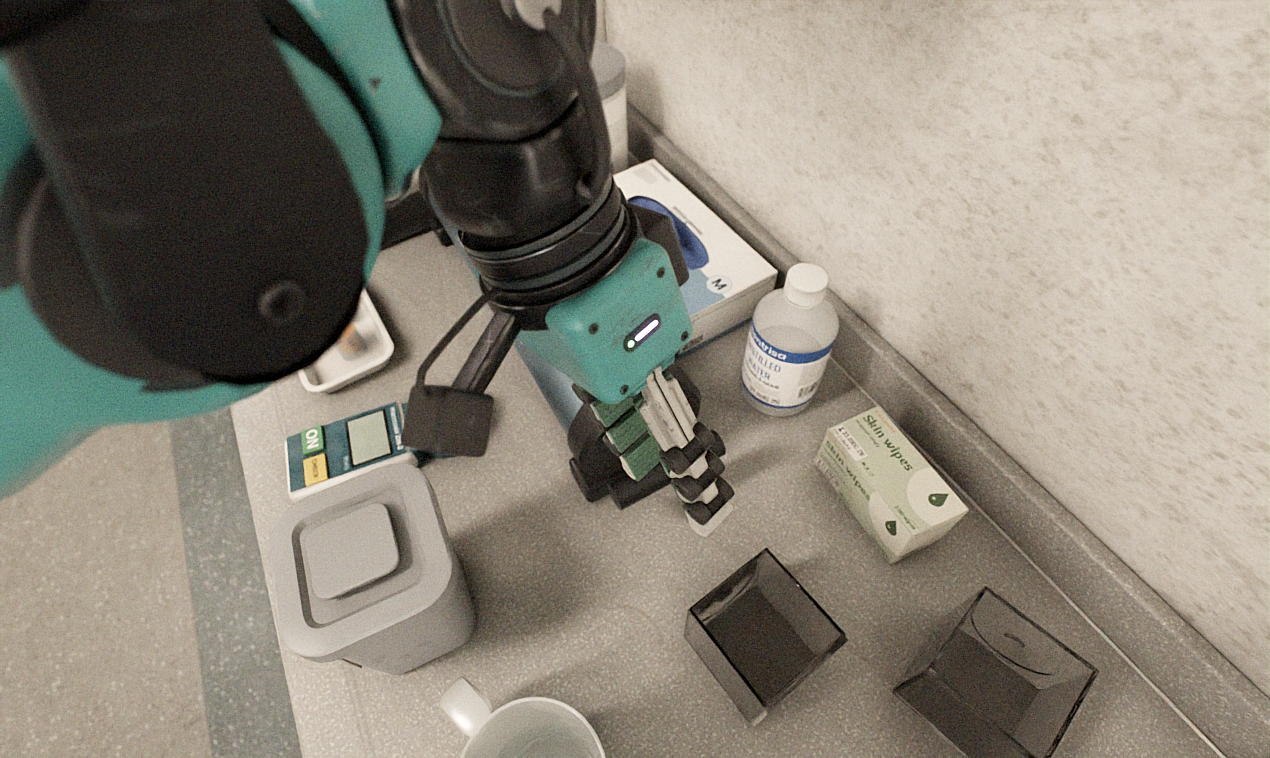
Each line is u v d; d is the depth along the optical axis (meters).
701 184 0.756
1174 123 0.329
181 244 0.105
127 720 1.321
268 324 0.126
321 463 0.588
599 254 0.229
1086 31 0.347
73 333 0.120
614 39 0.835
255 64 0.100
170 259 0.105
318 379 0.685
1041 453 0.495
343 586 0.401
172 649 1.401
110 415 0.135
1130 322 0.392
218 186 0.105
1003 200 0.433
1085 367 0.431
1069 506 0.493
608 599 0.531
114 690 1.357
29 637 1.436
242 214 0.111
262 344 0.127
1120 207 0.369
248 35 0.098
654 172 0.765
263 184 0.111
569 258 0.223
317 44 0.144
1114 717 0.460
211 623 1.429
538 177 0.197
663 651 0.505
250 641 1.401
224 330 0.119
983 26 0.395
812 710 0.474
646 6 0.732
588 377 0.243
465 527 0.577
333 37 0.142
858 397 0.634
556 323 0.229
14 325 0.113
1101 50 0.344
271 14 0.139
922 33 0.435
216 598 1.463
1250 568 0.390
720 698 0.482
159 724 1.313
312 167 0.117
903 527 0.499
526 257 0.220
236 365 0.124
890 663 0.490
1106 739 0.453
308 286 0.129
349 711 0.493
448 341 0.226
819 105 0.551
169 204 0.100
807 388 0.588
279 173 0.112
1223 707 0.427
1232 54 0.297
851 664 0.491
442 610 0.437
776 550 0.547
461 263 0.785
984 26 0.395
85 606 1.471
